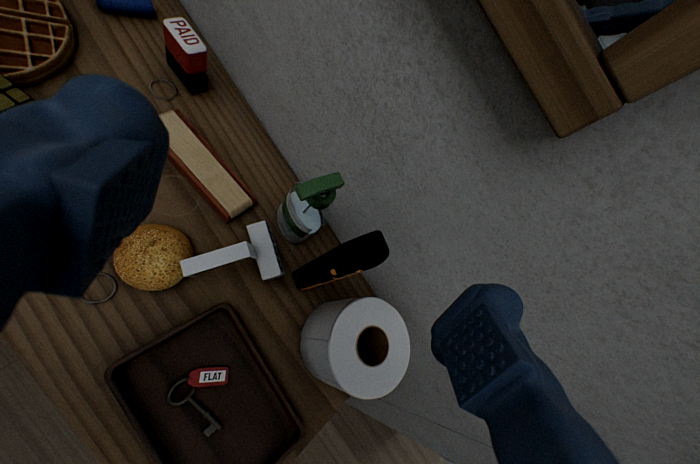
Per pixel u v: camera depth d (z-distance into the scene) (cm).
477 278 28.4
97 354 27.0
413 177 27.6
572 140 17.4
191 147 34.0
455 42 19.2
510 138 19.8
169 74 37.3
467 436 47.5
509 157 20.5
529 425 6.7
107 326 27.9
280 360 34.8
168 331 30.1
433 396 48.9
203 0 37.4
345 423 117.2
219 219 35.6
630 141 15.6
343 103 29.2
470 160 22.7
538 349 27.5
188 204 34.3
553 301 23.8
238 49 37.4
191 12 41.0
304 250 40.1
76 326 26.8
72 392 25.6
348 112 29.3
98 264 5.2
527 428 6.7
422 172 26.6
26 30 29.5
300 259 39.5
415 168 26.9
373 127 28.0
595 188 17.8
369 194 33.6
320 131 34.1
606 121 15.9
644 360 21.0
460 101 20.9
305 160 39.6
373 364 30.8
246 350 32.6
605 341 22.4
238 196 35.3
